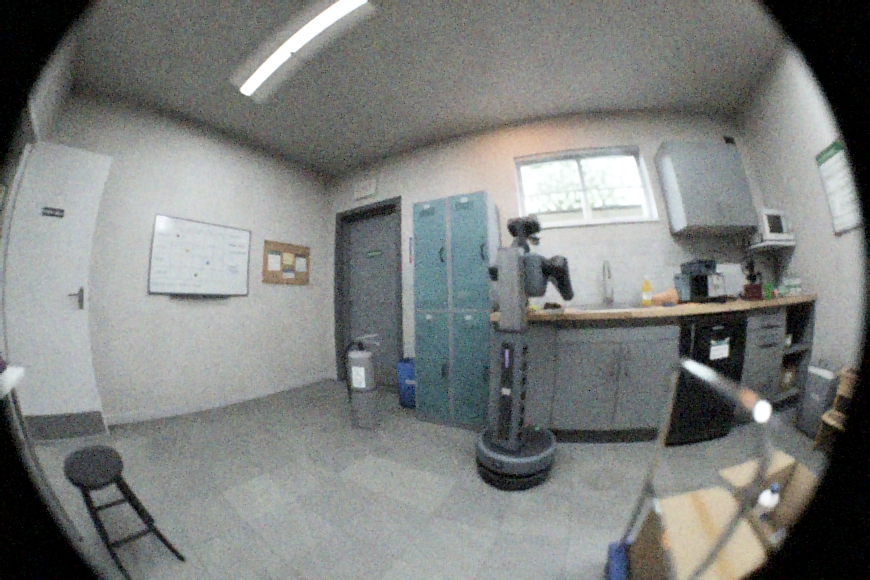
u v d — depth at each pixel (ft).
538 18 3.046
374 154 8.946
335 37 3.635
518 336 3.621
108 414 2.557
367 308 9.873
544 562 1.697
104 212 2.912
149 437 3.017
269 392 7.460
